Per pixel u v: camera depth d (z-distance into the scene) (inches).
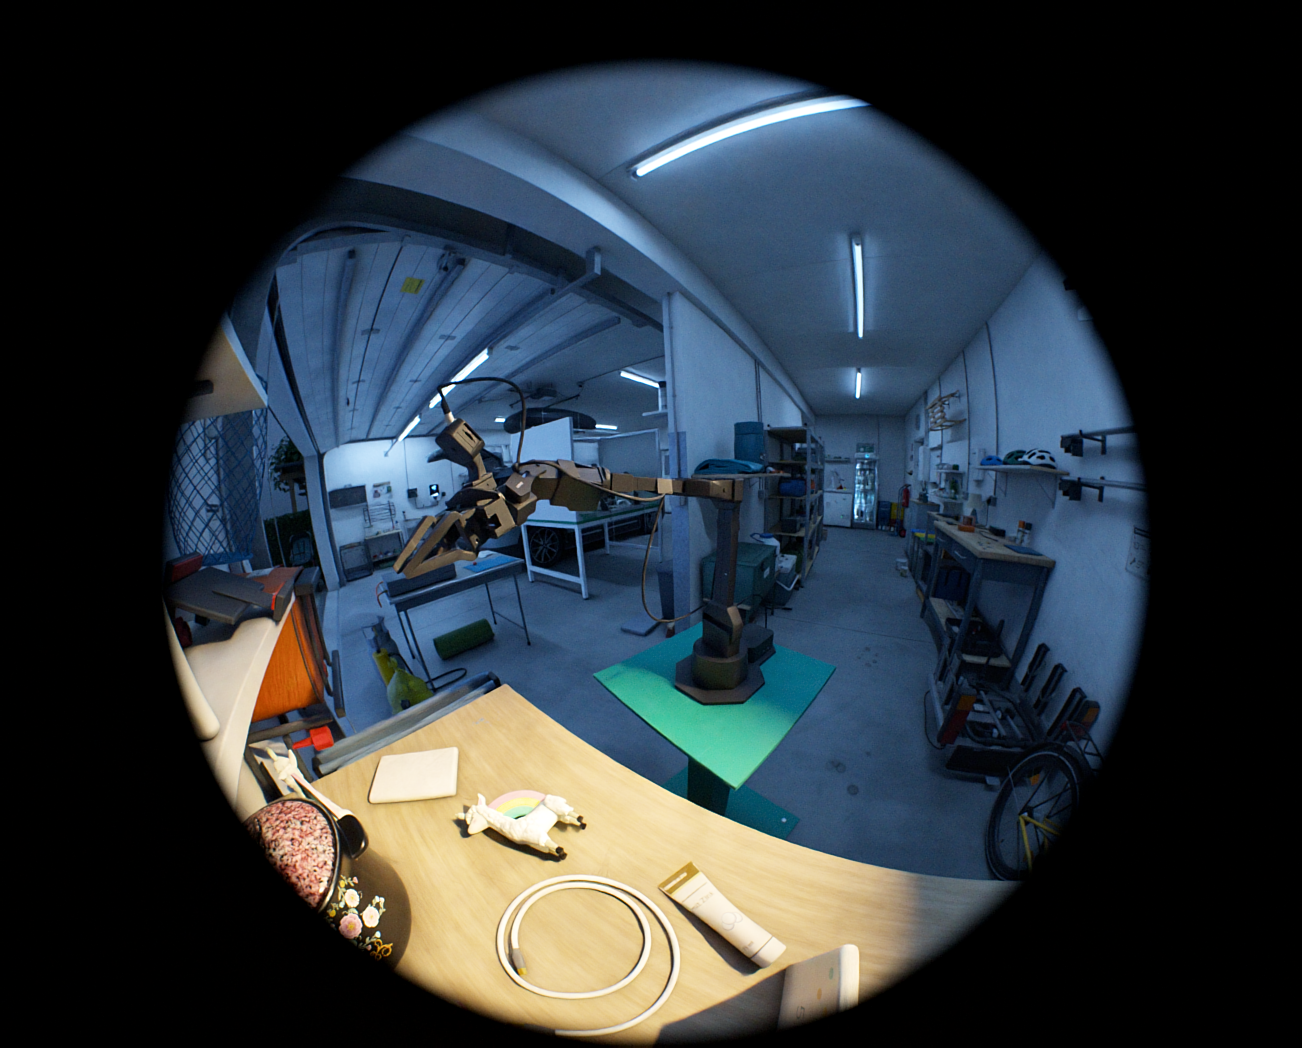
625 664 29.32
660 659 29.97
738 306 79.92
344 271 21.64
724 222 41.86
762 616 102.29
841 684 63.20
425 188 16.53
